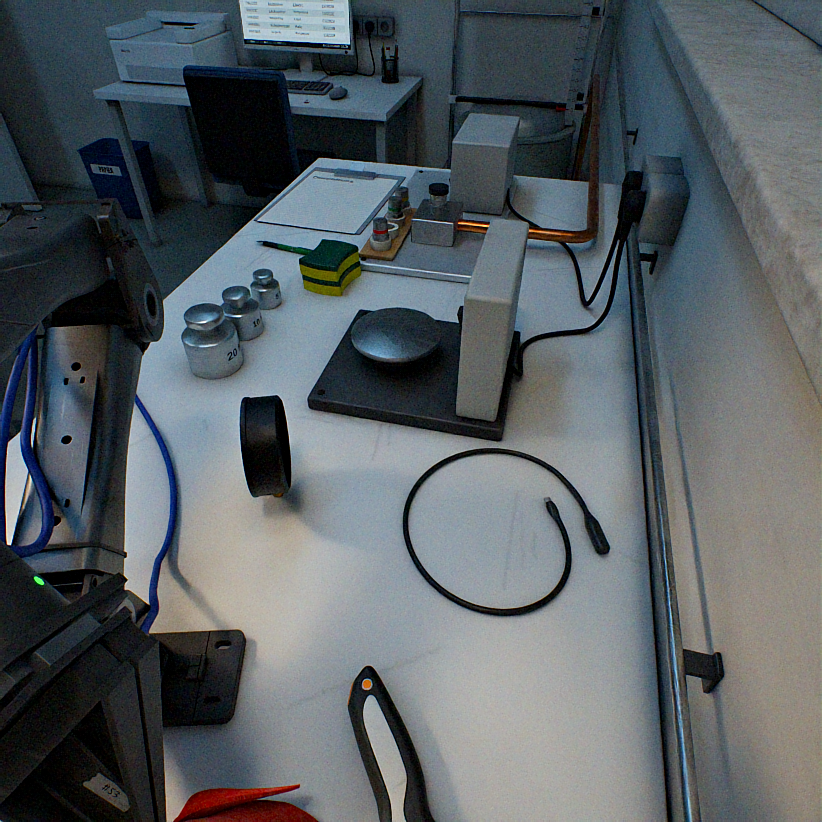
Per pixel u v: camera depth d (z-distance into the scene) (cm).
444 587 55.0
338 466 66.6
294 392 76.5
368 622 52.3
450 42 264.5
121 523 43.1
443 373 76.5
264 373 79.5
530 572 56.2
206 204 342.0
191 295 94.9
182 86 259.6
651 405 55.9
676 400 59.0
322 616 52.7
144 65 256.3
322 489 64.0
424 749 44.5
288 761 43.8
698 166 66.2
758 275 42.7
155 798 26.0
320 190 128.3
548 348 84.2
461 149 109.1
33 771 24.6
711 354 50.4
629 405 74.8
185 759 43.9
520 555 57.7
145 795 25.1
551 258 105.3
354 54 277.4
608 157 185.7
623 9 230.9
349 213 119.0
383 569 56.4
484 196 113.9
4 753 22.8
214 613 52.9
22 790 24.2
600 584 55.3
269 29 262.1
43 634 22.8
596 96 173.5
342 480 65.0
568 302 93.8
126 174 312.4
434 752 44.4
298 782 42.8
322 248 96.0
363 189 128.8
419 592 54.6
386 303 93.4
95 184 321.7
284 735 45.2
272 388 77.1
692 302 59.1
